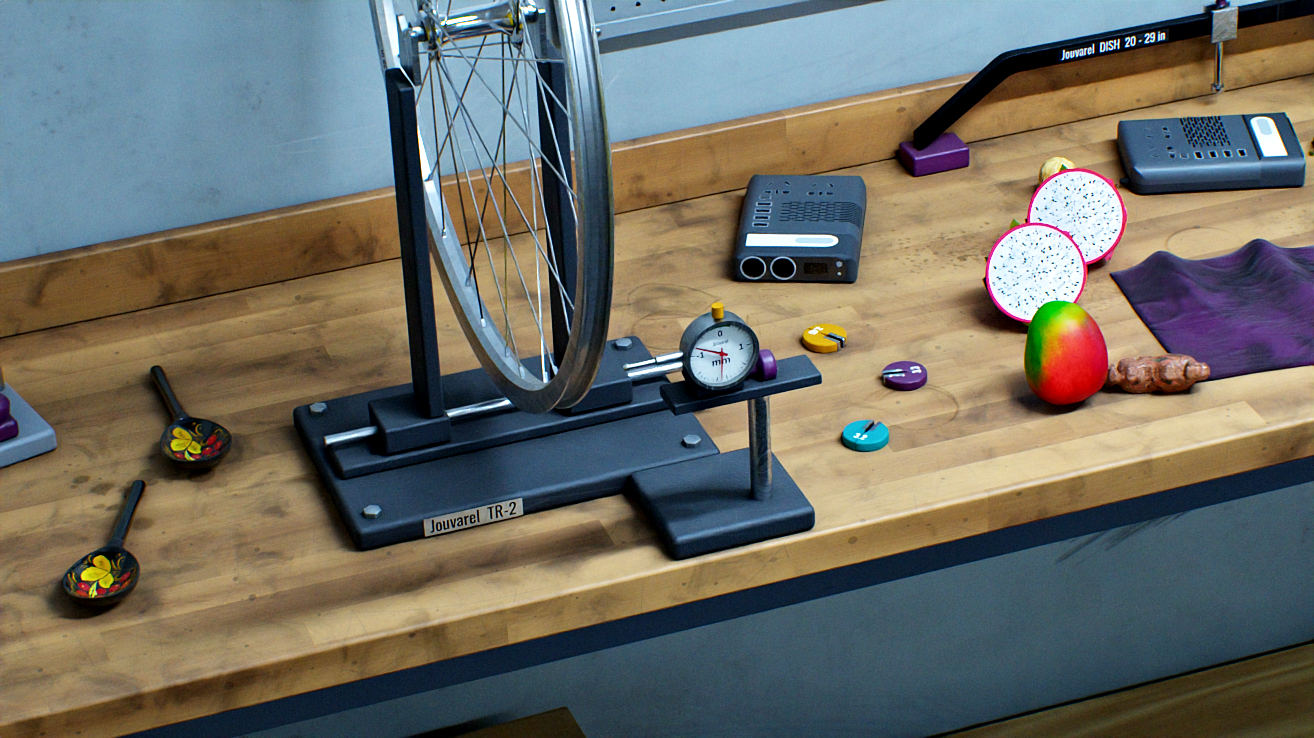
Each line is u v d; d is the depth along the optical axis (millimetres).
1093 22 3384
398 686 2747
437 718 3512
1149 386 2936
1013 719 3717
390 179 3201
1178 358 2928
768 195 3231
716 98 3279
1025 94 3371
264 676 2656
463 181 3204
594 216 2472
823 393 2967
